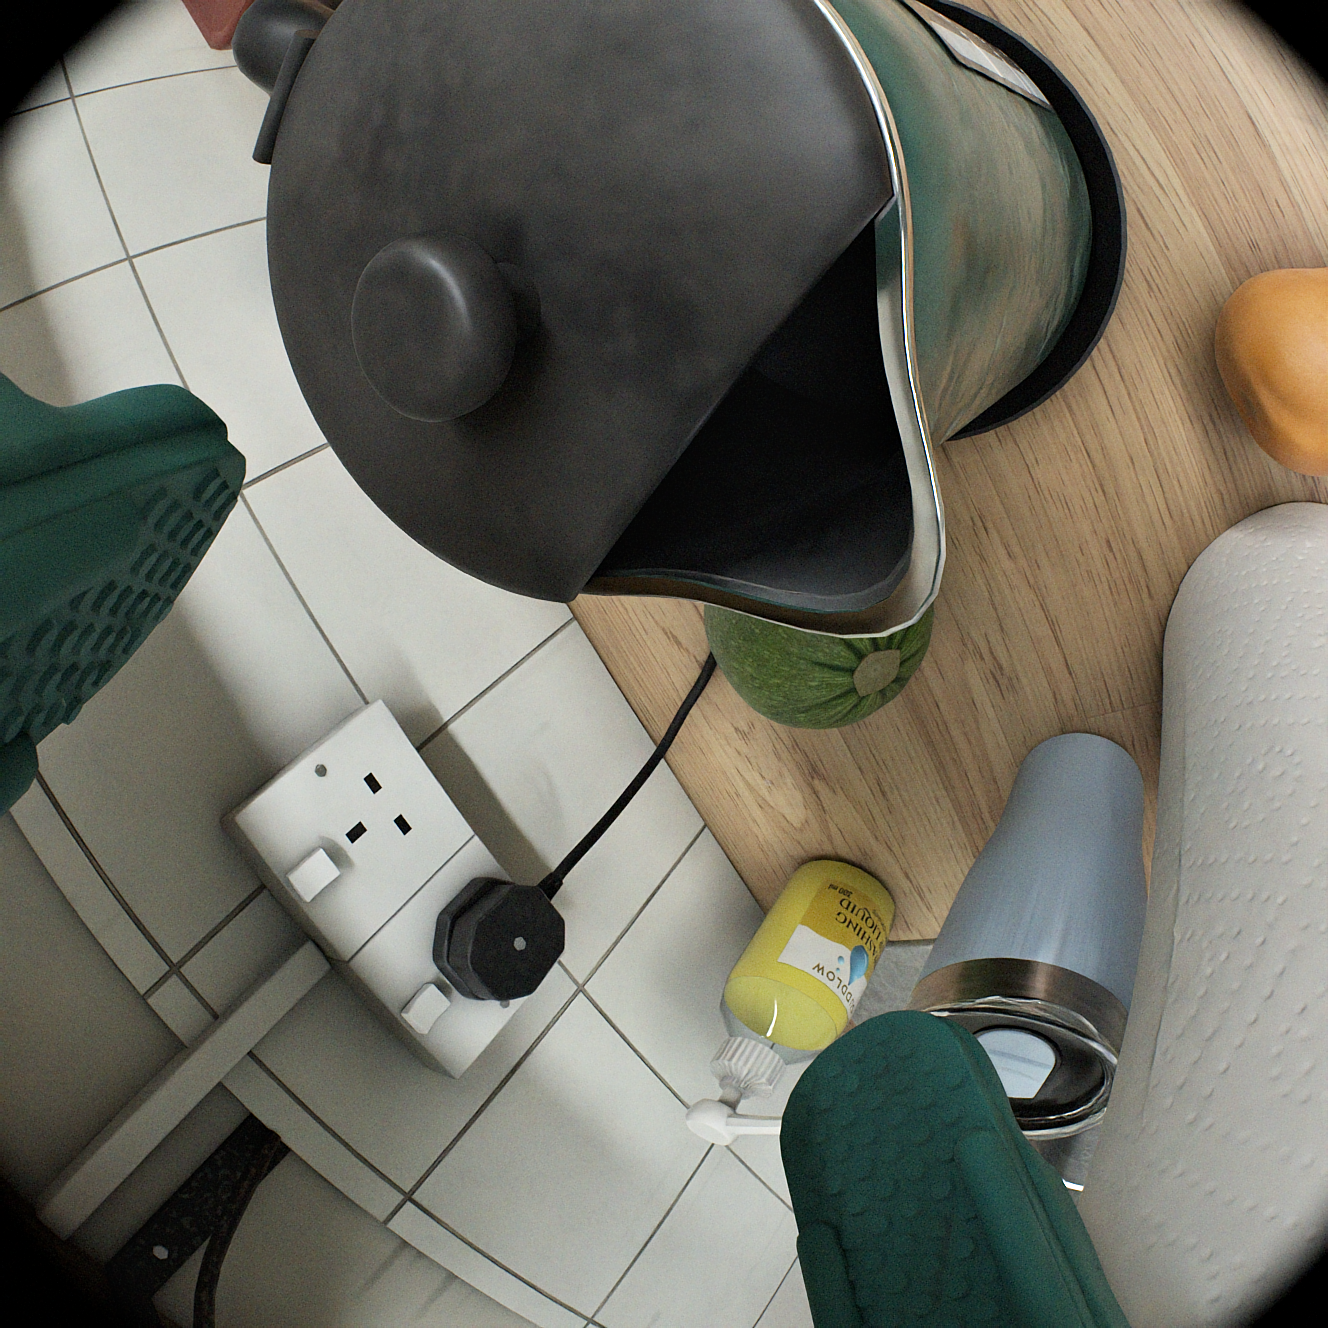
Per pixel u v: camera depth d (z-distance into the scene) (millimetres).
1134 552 273
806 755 419
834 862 442
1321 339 147
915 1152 73
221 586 301
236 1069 252
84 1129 197
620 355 93
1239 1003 104
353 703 339
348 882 288
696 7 63
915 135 77
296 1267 238
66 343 251
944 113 84
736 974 397
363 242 100
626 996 410
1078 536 283
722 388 94
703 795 478
